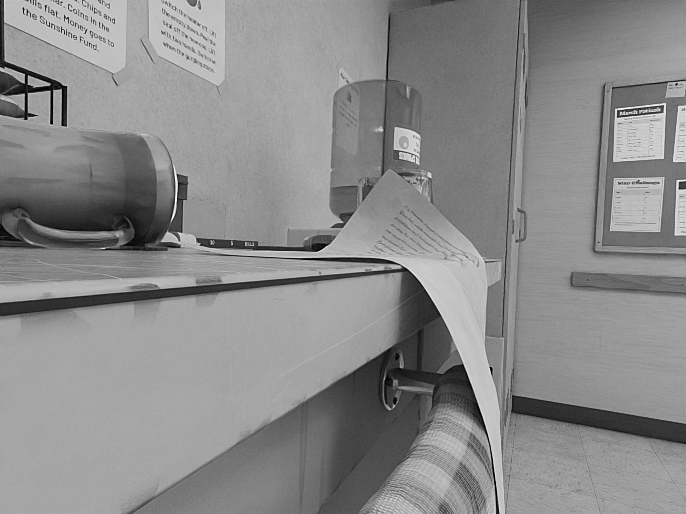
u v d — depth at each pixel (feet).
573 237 8.220
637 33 7.855
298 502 0.571
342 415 0.692
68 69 2.306
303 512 0.585
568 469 6.441
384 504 0.386
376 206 1.586
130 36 2.634
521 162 7.868
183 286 0.248
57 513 0.189
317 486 0.620
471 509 0.459
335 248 1.490
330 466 0.658
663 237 7.665
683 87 7.563
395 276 0.624
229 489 0.437
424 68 6.620
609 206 7.963
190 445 0.259
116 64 2.549
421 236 1.605
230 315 0.286
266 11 3.877
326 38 4.949
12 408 0.170
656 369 7.750
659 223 7.684
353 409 0.735
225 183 3.460
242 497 0.457
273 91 4.023
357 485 1.199
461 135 6.412
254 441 0.472
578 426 8.091
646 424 7.801
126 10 2.600
